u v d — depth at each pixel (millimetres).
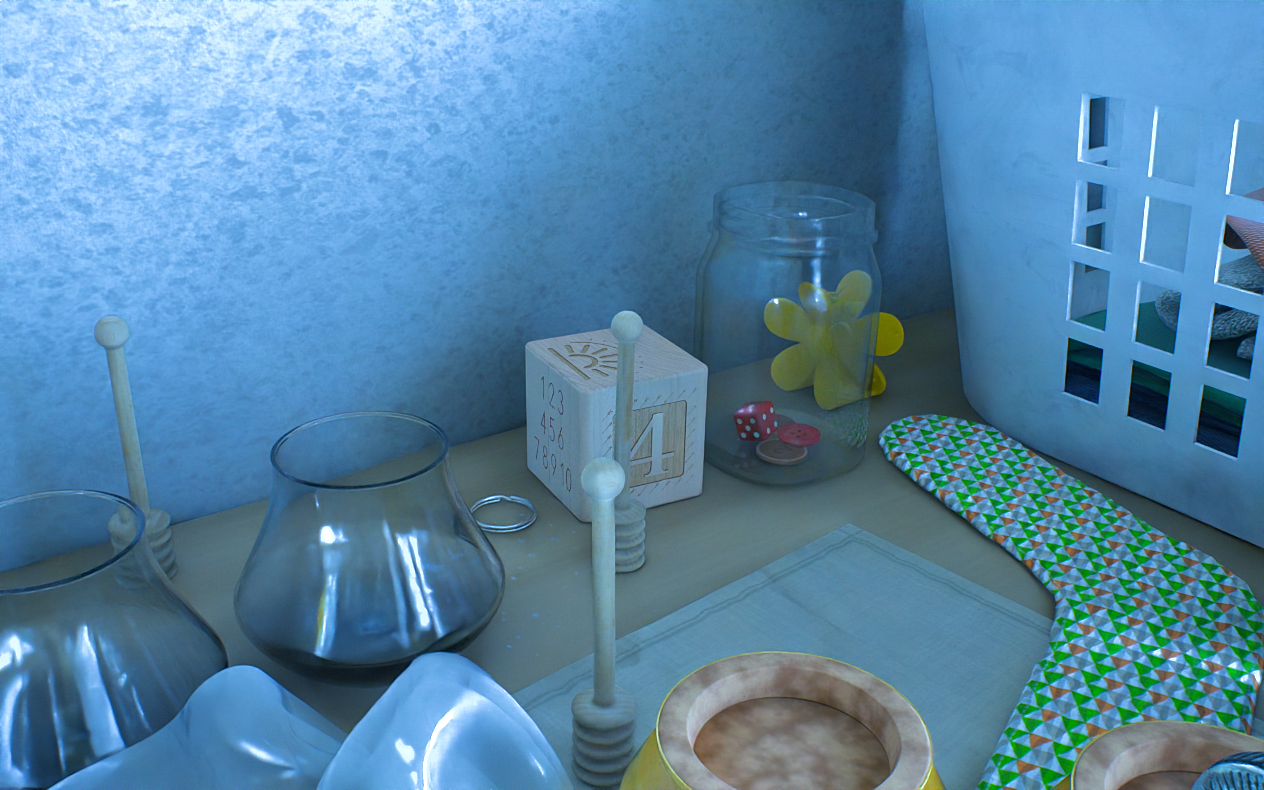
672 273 657
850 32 677
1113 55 492
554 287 612
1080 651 443
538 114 572
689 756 292
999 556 514
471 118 552
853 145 709
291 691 421
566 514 540
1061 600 473
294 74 495
